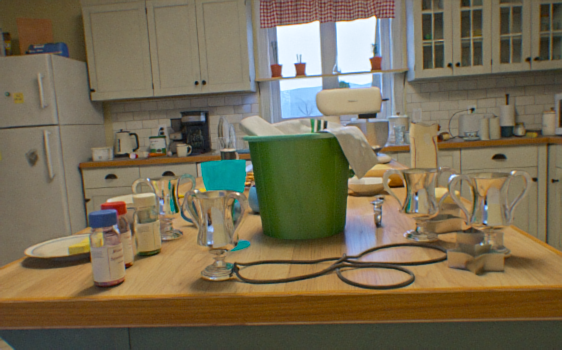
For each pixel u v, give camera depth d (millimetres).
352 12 3771
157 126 4108
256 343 607
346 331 594
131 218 973
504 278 584
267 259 728
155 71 3718
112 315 599
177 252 802
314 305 571
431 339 585
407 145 3313
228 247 636
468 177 663
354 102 2084
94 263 636
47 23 3758
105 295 610
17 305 610
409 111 3889
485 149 3295
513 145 3273
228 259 741
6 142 3385
